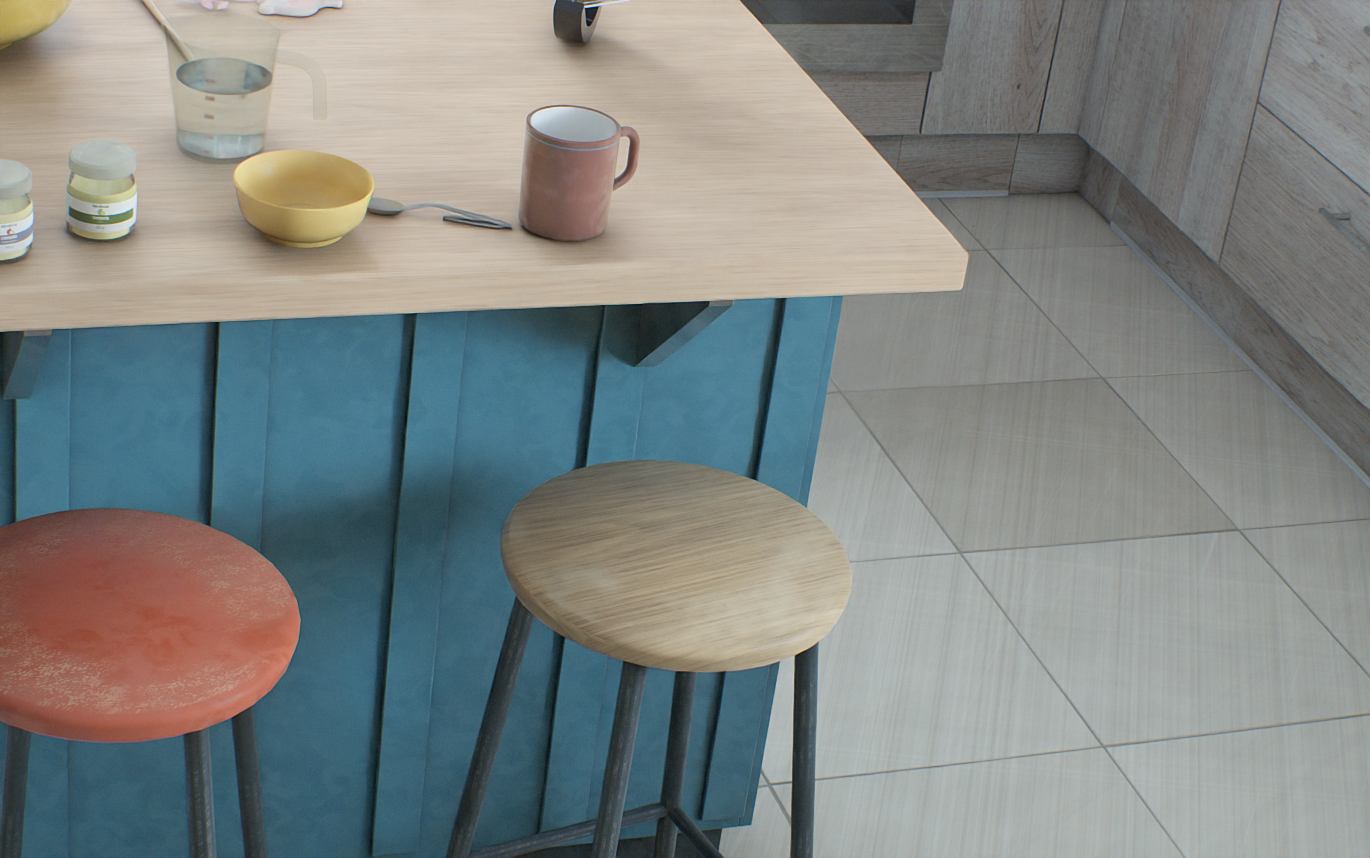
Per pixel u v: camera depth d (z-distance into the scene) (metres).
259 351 2.402
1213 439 4.051
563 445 2.573
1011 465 3.898
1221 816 3.200
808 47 4.352
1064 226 4.679
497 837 2.797
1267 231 4.100
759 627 2.271
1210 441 4.044
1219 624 3.586
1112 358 4.248
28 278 2.098
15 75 2.445
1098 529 3.767
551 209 2.260
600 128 2.295
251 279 2.148
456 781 2.740
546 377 2.527
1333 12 3.889
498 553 2.612
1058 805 3.179
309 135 2.407
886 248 2.352
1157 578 3.672
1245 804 3.228
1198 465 3.972
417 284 2.199
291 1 2.665
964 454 3.909
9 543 2.231
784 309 2.568
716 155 2.483
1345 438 4.040
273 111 2.444
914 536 3.687
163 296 2.127
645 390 2.572
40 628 2.129
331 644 2.601
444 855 2.786
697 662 2.240
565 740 2.750
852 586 3.553
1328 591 3.698
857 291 2.348
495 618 2.651
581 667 2.708
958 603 3.550
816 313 2.582
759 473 2.657
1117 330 4.340
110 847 2.638
